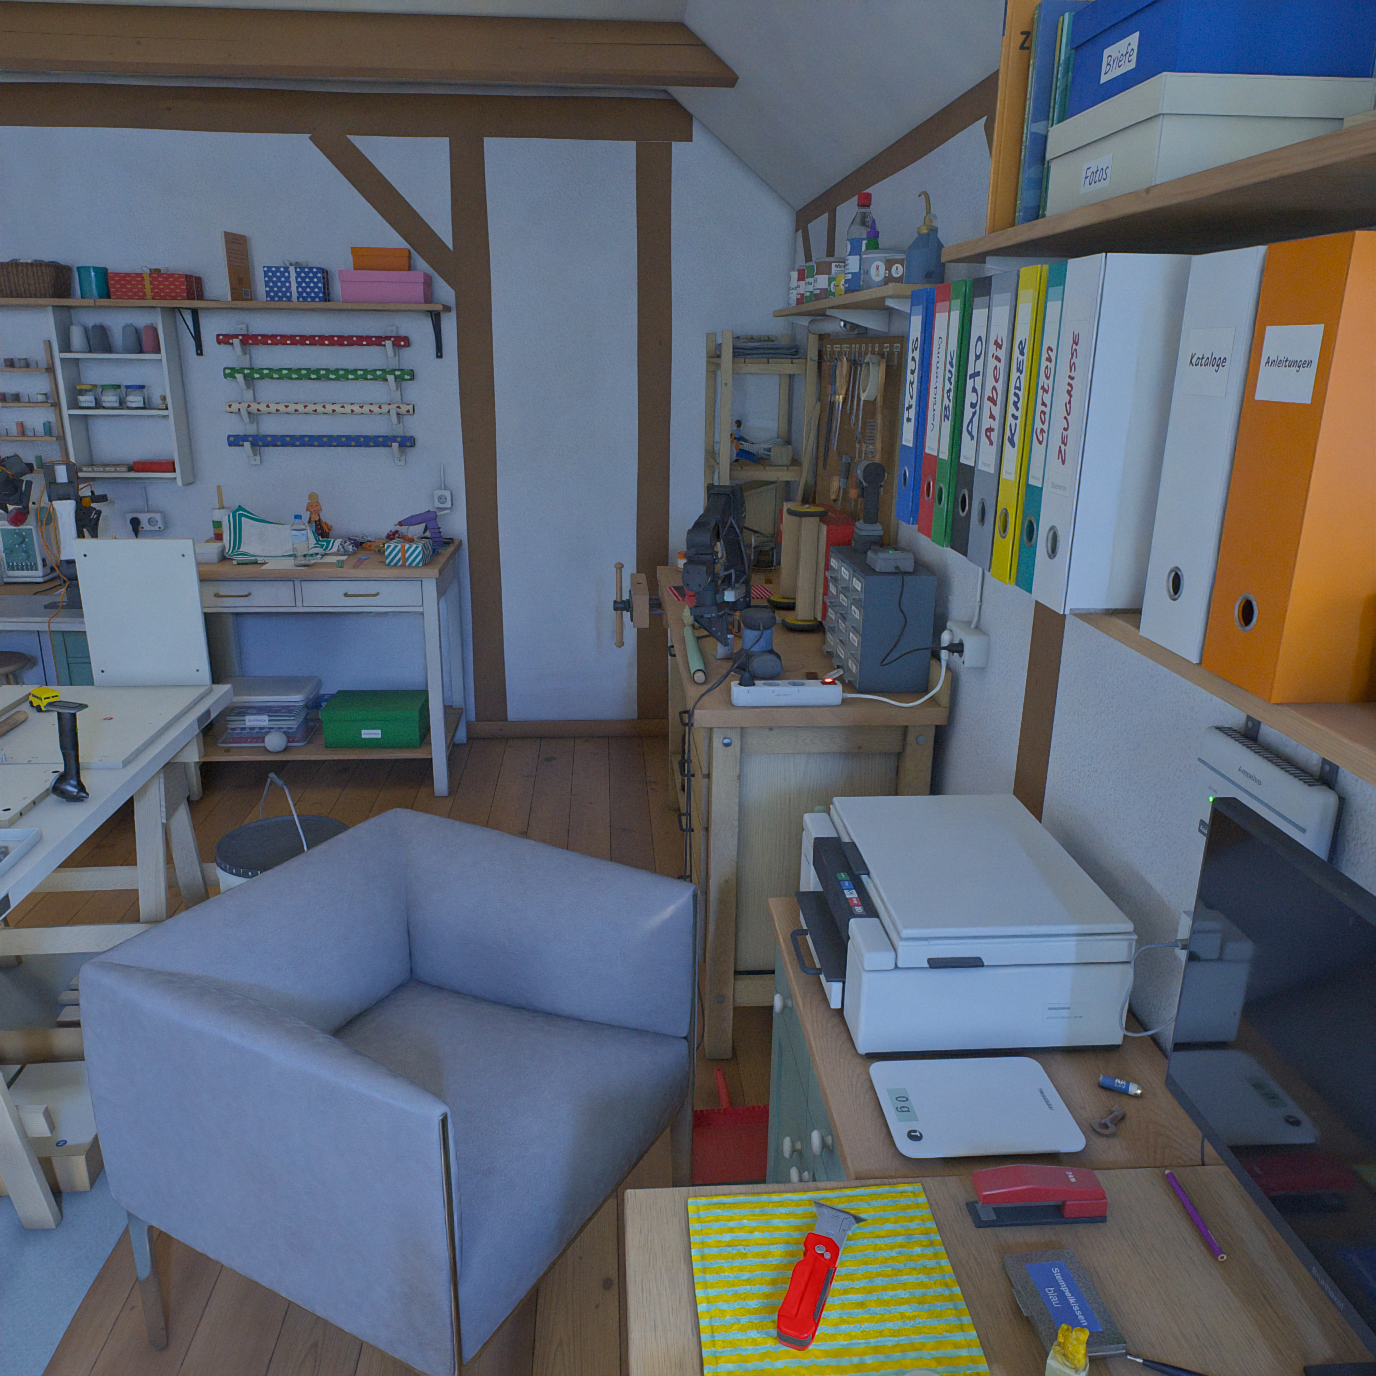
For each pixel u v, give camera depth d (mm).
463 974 1967
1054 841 1623
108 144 3942
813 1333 987
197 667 2742
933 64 2226
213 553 3865
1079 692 1726
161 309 3991
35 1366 1788
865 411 3007
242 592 3809
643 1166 2245
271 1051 1434
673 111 4032
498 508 4421
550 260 4157
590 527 4469
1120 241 1219
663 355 4286
